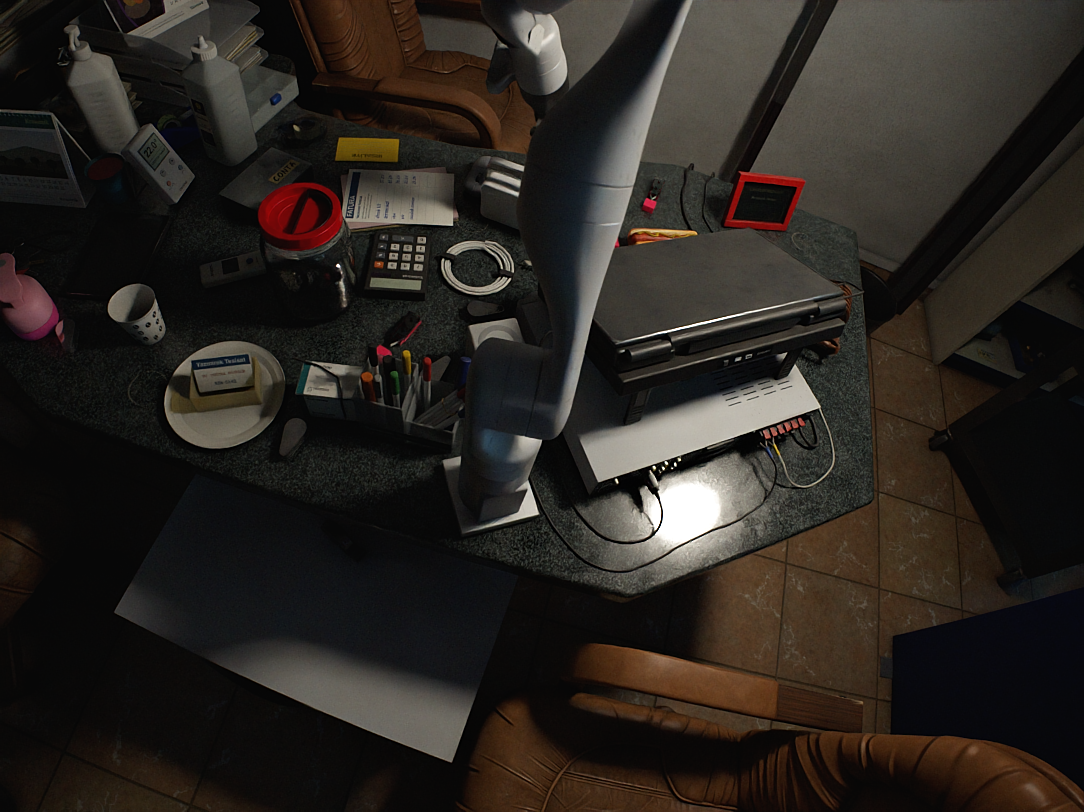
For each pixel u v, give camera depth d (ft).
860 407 3.483
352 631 3.358
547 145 1.423
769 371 3.199
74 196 3.138
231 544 3.457
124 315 2.770
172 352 2.864
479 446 2.063
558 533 2.774
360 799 3.988
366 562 3.568
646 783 3.108
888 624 5.366
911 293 7.176
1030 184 5.945
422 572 3.602
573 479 2.930
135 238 3.104
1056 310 6.018
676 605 5.135
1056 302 6.095
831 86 5.792
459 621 3.501
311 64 6.818
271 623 3.289
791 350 2.988
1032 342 7.155
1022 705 3.629
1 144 2.847
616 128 1.369
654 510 2.924
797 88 5.926
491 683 4.569
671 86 6.319
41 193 3.105
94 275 2.942
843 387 3.533
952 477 6.368
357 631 3.364
